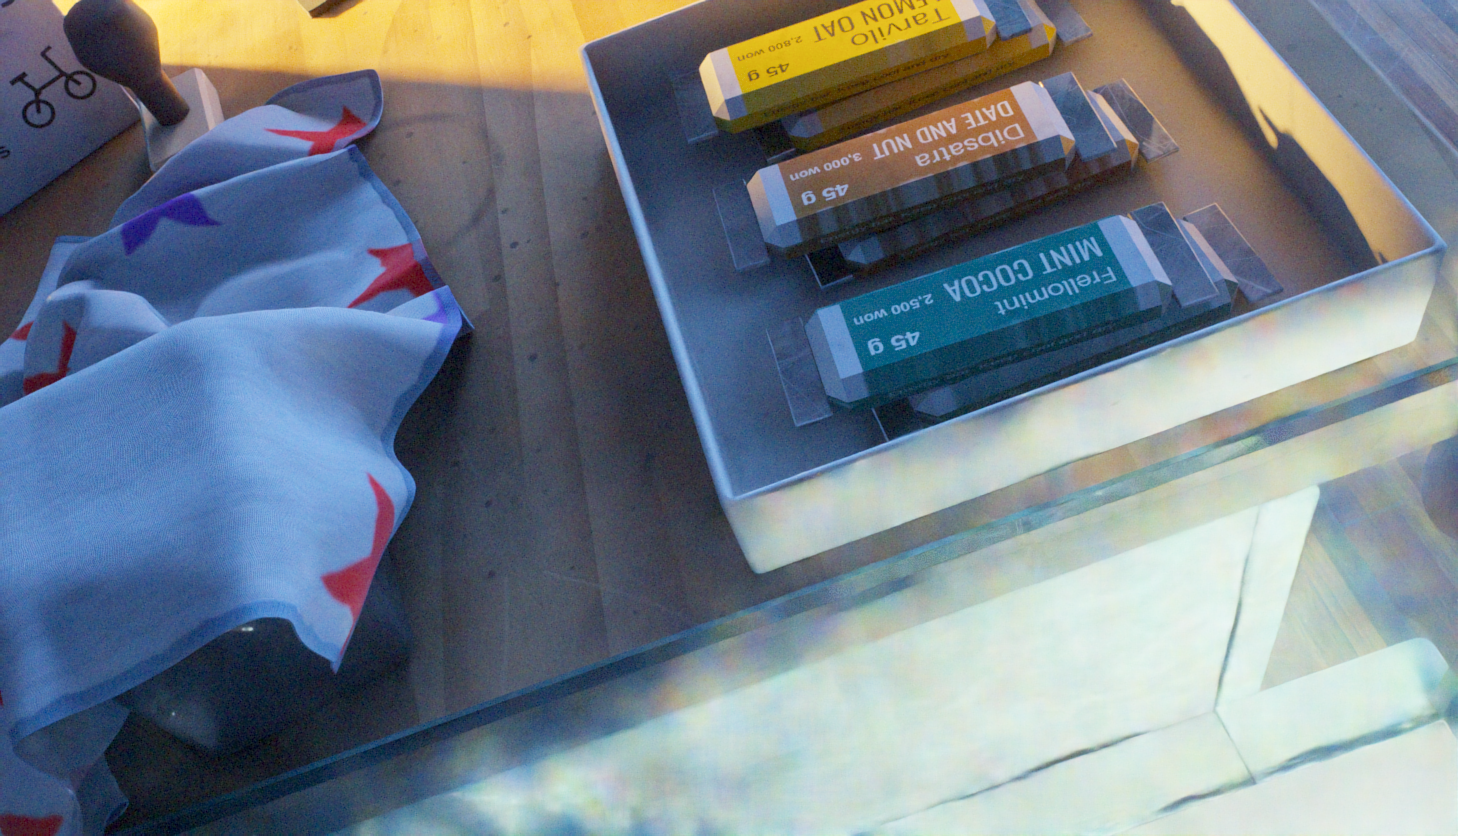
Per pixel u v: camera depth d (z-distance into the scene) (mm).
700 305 418
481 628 372
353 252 476
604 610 366
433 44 541
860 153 395
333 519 315
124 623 289
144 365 325
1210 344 327
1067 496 296
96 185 540
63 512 304
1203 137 408
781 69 425
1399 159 390
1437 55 1644
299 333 344
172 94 510
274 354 335
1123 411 342
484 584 380
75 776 357
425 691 365
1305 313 327
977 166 382
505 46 528
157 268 482
